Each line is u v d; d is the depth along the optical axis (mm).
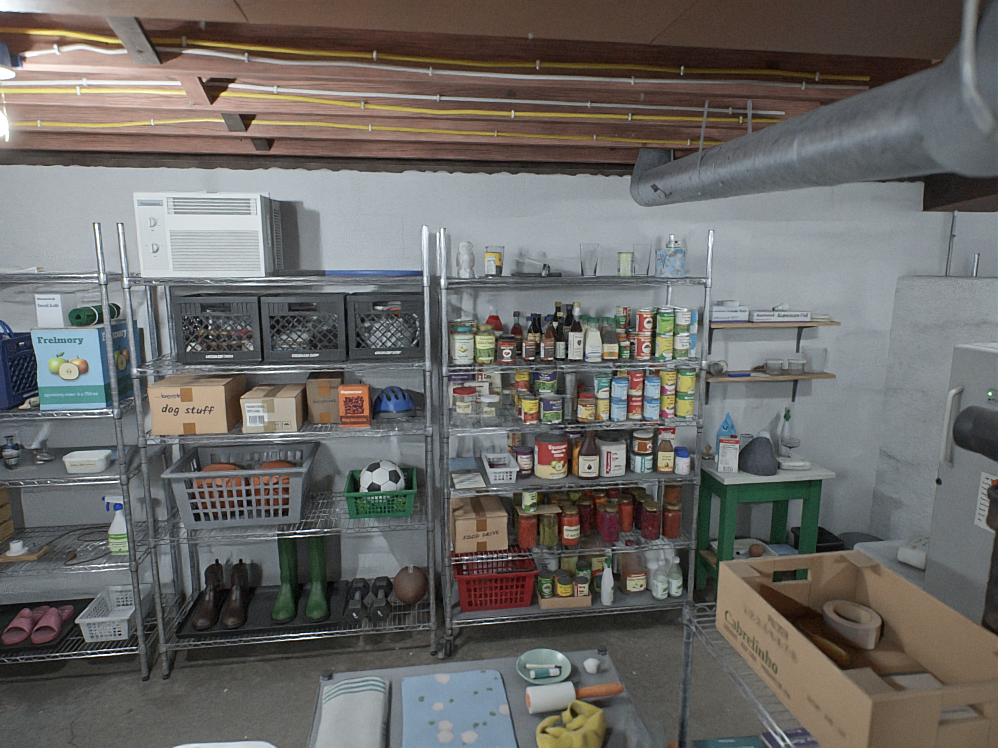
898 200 3400
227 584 3229
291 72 1548
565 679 1490
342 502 3243
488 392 2899
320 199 2974
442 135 2397
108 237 2871
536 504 2917
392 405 2763
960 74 598
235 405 2760
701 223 3264
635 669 2811
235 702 2600
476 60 1606
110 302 2919
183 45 1498
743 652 1348
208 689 2679
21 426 2955
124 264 2436
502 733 1314
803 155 1204
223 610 2968
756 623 1295
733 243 3308
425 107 1989
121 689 2678
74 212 2833
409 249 3073
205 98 1866
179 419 2589
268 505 2798
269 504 2794
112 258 2888
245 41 1522
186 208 2469
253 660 2873
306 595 3101
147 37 1425
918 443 3353
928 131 800
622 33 1246
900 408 3474
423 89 1979
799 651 1157
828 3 1099
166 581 3181
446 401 2713
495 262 2736
